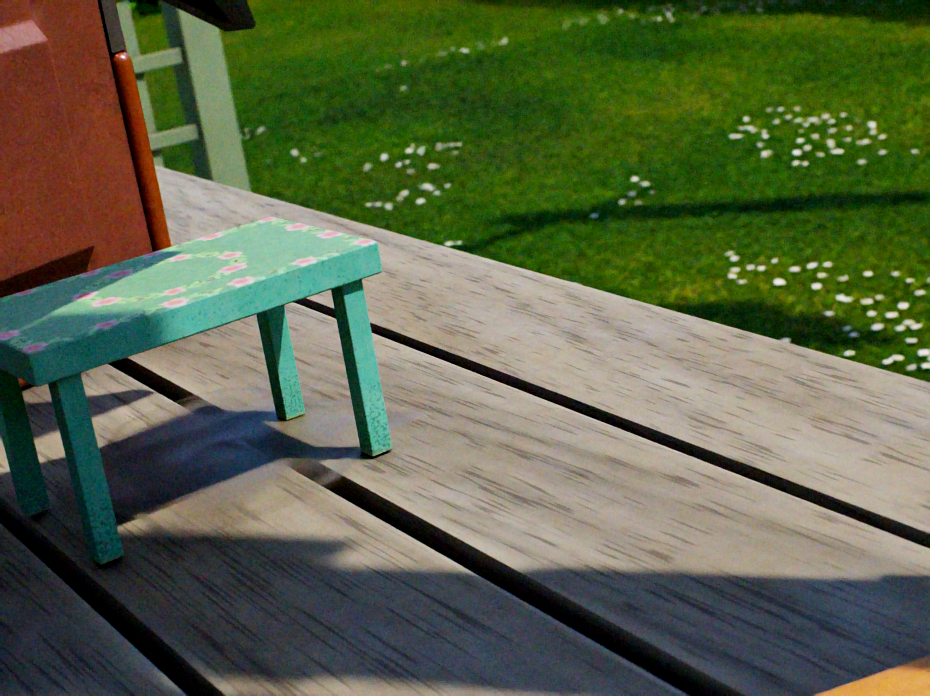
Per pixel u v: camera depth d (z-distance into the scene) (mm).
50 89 609
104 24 638
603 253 3401
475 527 446
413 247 727
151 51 7488
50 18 614
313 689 381
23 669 410
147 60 2866
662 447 478
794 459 458
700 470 459
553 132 4579
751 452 467
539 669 374
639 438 487
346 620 410
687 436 485
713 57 5304
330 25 7460
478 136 4679
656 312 595
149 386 624
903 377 503
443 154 4510
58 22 617
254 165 4765
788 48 5234
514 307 625
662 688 359
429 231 3788
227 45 7312
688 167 3991
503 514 452
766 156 3957
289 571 441
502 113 4949
